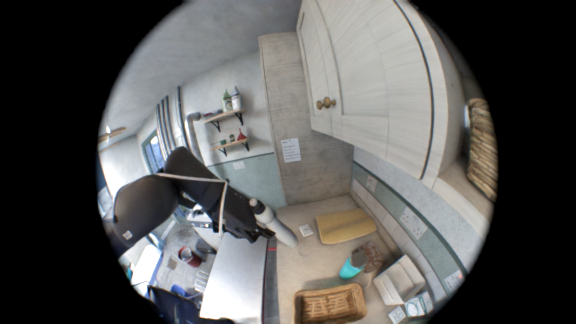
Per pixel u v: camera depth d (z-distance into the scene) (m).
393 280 0.188
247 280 0.390
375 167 0.539
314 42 0.240
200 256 1.024
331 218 0.656
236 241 0.644
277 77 0.506
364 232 0.504
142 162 0.854
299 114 0.613
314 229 0.626
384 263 0.308
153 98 0.430
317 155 0.730
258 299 0.291
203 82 0.771
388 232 0.417
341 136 0.291
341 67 0.192
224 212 0.180
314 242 0.543
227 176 1.293
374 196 0.569
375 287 0.227
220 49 0.487
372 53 0.093
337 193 0.884
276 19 0.323
